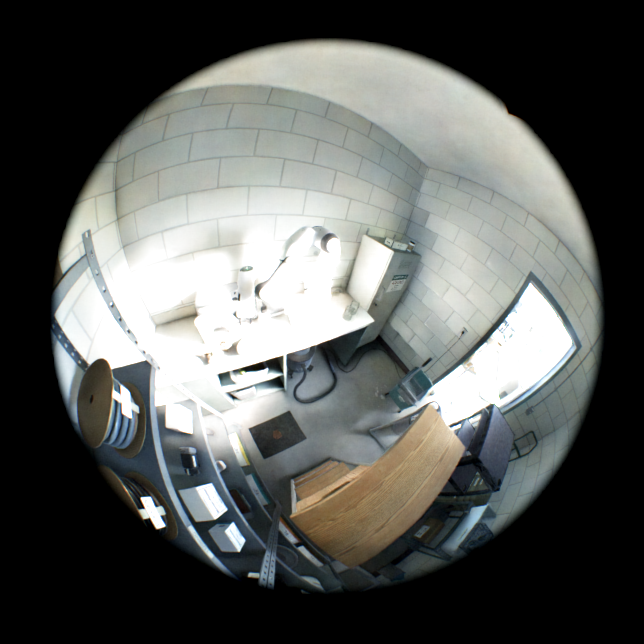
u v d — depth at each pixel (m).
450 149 0.472
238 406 1.357
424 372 1.751
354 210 1.179
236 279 1.089
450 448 0.563
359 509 0.335
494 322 0.984
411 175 1.083
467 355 1.284
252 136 0.434
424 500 0.329
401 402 1.568
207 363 0.791
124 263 0.384
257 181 0.684
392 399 1.795
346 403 1.676
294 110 0.375
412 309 1.877
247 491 0.495
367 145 0.736
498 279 0.877
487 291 1.010
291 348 1.043
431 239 1.408
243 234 0.891
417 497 0.354
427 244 1.471
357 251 1.548
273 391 1.512
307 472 1.002
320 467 1.049
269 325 1.143
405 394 1.483
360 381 1.928
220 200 0.645
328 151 0.705
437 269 1.457
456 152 0.461
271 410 1.436
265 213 0.871
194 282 0.886
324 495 0.423
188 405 0.529
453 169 0.745
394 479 0.457
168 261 0.662
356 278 1.646
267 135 0.469
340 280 1.694
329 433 1.382
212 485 0.288
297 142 0.582
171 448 0.320
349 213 1.181
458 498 0.459
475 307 1.159
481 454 0.431
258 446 1.112
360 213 1.228
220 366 0.809
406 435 0.649
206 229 0.716
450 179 0.908
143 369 0.267
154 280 0.651
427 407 0.790
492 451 0.417
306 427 1.388
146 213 0.362
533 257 0.472
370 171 0.938
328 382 1.839
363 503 0.361
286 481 0.912
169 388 0.656
